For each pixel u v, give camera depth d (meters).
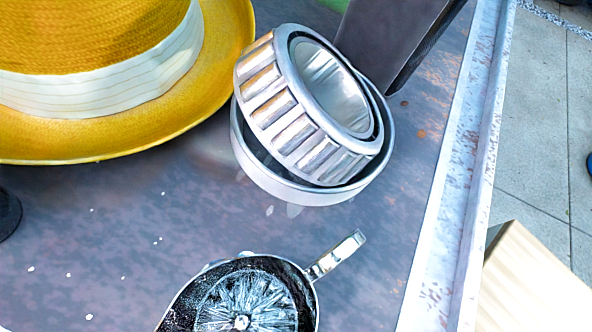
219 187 0.225
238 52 0.274
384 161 0.229
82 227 0.194
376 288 0.216
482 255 0.237
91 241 0.191
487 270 0.330
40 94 0.196
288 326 0.160
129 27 0.188
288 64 0.173
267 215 0.223
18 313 0.169
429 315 0.224
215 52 0.275
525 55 1.808
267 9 0.321
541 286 0.335
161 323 0.099
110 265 0.188
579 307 0.334
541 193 1.357
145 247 0.196
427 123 0.297
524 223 1.264
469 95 0.340
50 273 0.180
